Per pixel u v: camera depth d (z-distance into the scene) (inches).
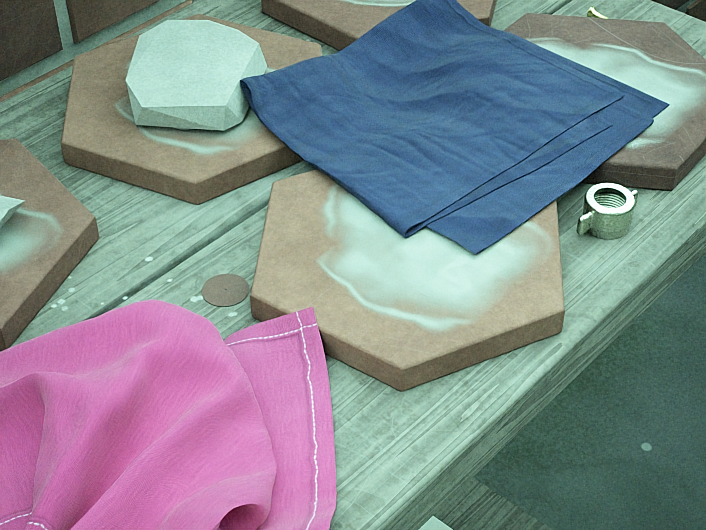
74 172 28.31
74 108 28.99
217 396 21.81
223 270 25.79
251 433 21.93
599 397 65.10
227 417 21.87
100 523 20.13
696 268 72.57
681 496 60.28
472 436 22.46
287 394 23.10
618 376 66.21
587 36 31.22
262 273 24.68
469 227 25.51
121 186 27.91
